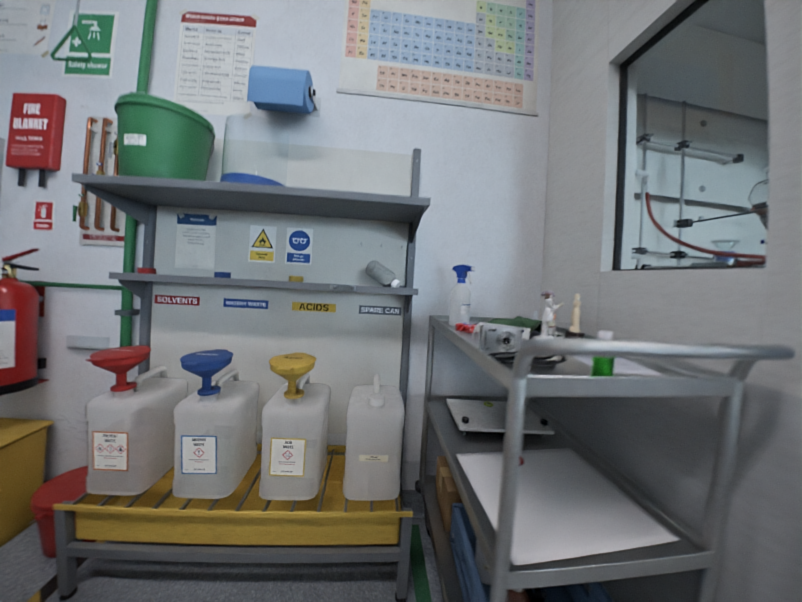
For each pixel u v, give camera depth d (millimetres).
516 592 566
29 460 901
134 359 775
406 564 791
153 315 1006
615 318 770
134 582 781
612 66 828
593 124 885
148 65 972
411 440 1111
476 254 1119
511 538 406
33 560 799
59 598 708
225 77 1025
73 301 995
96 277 1001
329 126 1062
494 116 1115
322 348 1059
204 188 752
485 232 1121
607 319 798
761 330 457
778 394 428
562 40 1056
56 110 945
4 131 960
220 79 1024
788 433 411
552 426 907
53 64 971
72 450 1003
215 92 1023
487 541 484
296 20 1043
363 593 811
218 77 1023
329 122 1062
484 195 1118
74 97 980
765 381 446
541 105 1131
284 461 799
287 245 1041
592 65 893
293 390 830
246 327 1035
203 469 780
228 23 1021
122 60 992
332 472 1047
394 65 1077
